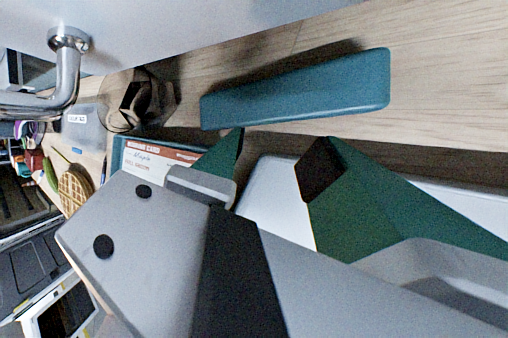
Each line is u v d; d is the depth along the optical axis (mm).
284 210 137
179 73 198
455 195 86
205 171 61
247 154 156
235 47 154
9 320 1323
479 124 82
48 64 302
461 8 82
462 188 75
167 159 215
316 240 54
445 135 88
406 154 97
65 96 58
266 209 146
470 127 84
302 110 112
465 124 85
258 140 148
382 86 89
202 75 178
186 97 195
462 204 85
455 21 84
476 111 82
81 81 378
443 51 87
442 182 82
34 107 51
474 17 80
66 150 492
